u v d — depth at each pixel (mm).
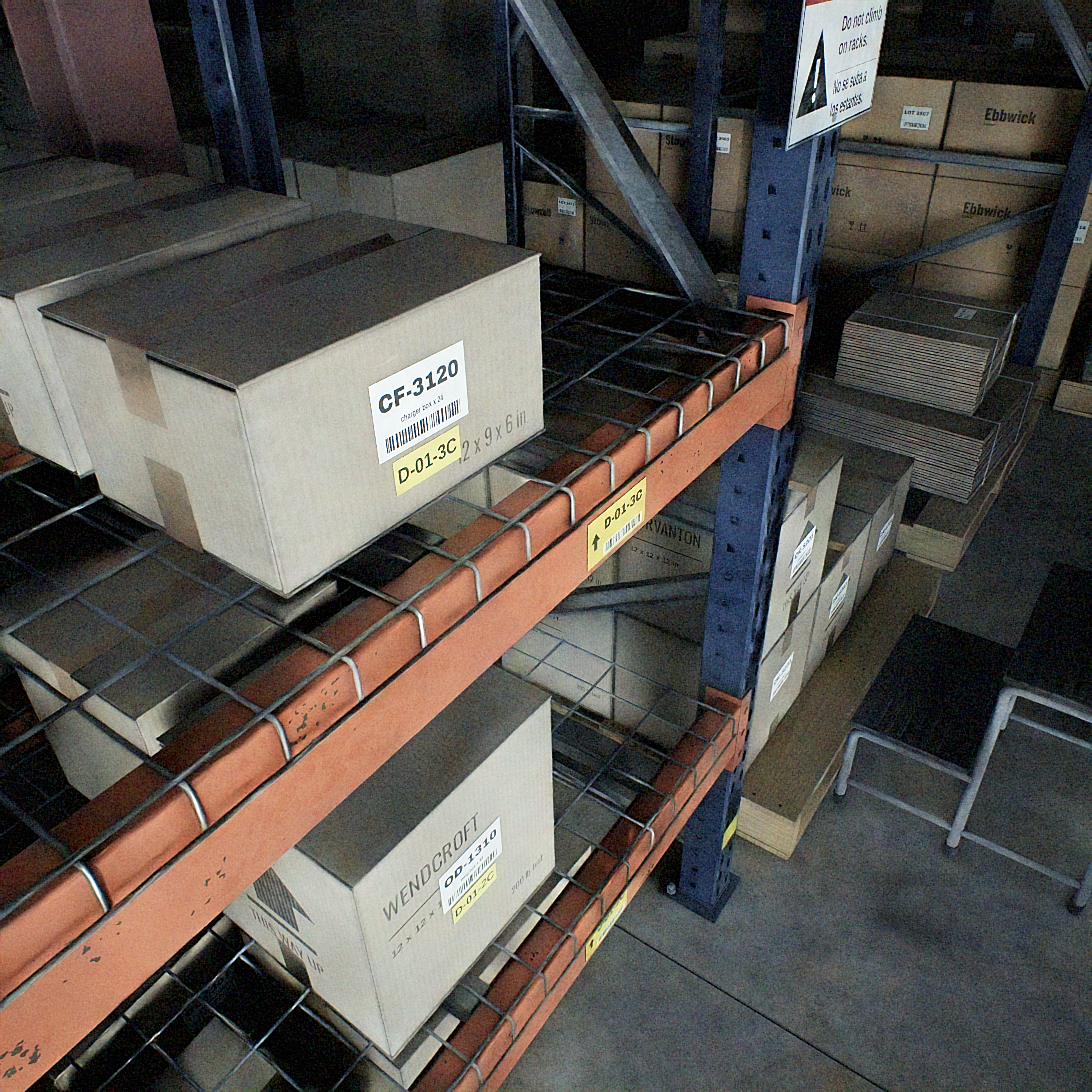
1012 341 3558
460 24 4636
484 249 772
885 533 2349
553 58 1175
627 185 1198
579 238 4492
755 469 1255
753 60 4774
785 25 967
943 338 2720
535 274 770
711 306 1132
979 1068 1560
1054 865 1880
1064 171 3044
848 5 954
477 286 716
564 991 1211
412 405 700
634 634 1890
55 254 791
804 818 1971
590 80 1157
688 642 1809
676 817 1344
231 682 1143
